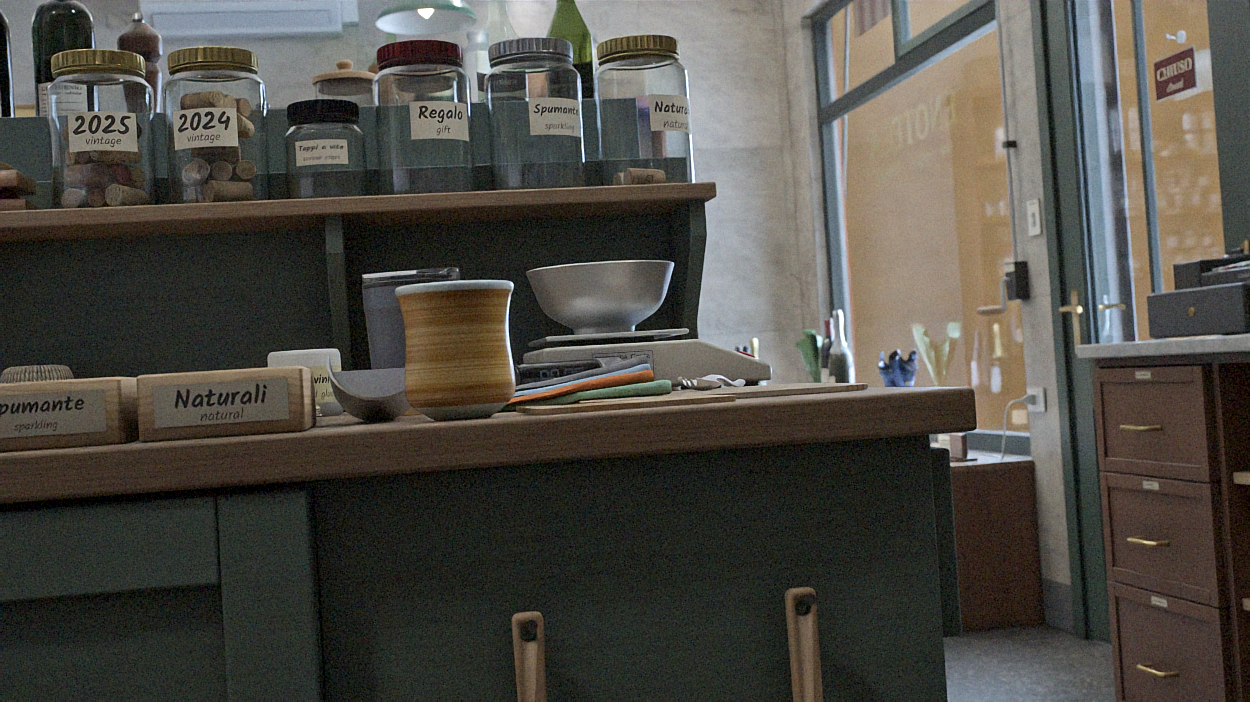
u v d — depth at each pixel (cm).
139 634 89.0
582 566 95.1
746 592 96.9
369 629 92.7
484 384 94.9
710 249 726.8
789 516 97.6
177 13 667.5
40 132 170.8
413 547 93.3
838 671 97.8
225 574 89.2
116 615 88.8
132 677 88.9
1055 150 456.3
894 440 99.0
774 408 95.1
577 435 92.8
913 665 98.7
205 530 89.1
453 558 93.7
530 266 171.5
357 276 168.0
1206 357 280.9
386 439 90.8
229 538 89.3
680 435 93.9
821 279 704.9
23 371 151.3
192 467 88.7
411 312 95.8
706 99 729.0
